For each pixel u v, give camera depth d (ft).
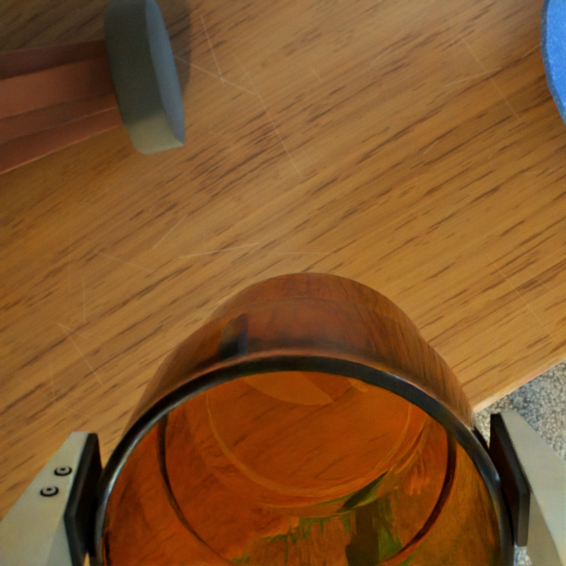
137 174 1.240
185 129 1.234
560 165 1.263
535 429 4.013
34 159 1.134
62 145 1.132
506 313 1.288
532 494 0.653
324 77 1.233
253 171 1.246
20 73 1.110
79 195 1.240
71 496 0.648
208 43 1.220
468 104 1.247
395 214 1.263
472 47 1.236
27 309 1.258
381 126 1.246
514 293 1.285
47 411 1.279
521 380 1.304
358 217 1.261
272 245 1.261
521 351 1.296
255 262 1.263
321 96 1.237
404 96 1.241
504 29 1.234
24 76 1.095
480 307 1.286
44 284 1.254
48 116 1.105
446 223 1.268
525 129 1.255
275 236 1.260
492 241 1.274
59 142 1.131
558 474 0.671
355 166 1.252
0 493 1.292
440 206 1.264
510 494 0.688
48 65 1.113
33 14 1.201
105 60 1.106
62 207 1.241
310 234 1.262
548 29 1.122
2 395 1.273
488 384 1.301
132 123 1.088
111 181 1.239
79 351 1.269
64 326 1.263
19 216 1.239
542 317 1.291
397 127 1.247
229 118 1.235
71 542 0.636
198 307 1.268
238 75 1.228
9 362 1.267
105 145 1.232
